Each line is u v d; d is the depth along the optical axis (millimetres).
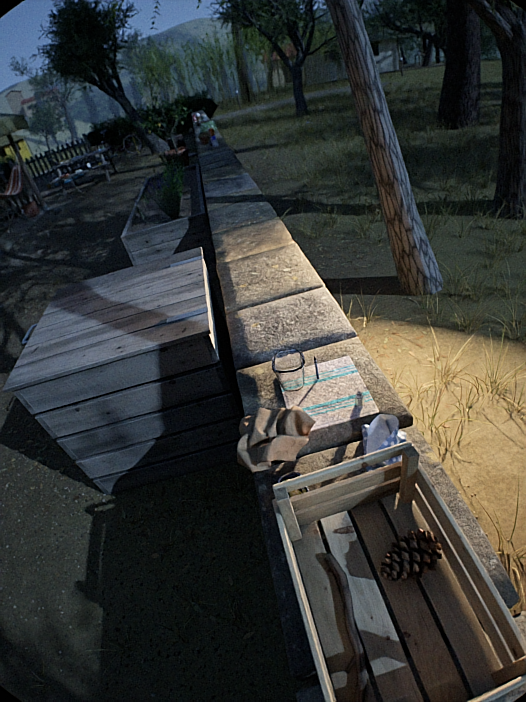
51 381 1337
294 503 718
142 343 1343
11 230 7519
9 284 4685
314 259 3314
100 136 13128
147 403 1489
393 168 2088
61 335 1528
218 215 2575
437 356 2085
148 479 1792
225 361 1626
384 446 831
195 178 4422
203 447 1718
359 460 679
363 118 1992
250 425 1032
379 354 2194
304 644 618
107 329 1479
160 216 3441
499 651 510
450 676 519
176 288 1633
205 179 3556
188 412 1562
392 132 2008
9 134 7160
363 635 601
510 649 470
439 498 641
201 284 1612
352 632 596
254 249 1990
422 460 853
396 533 739
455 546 608
